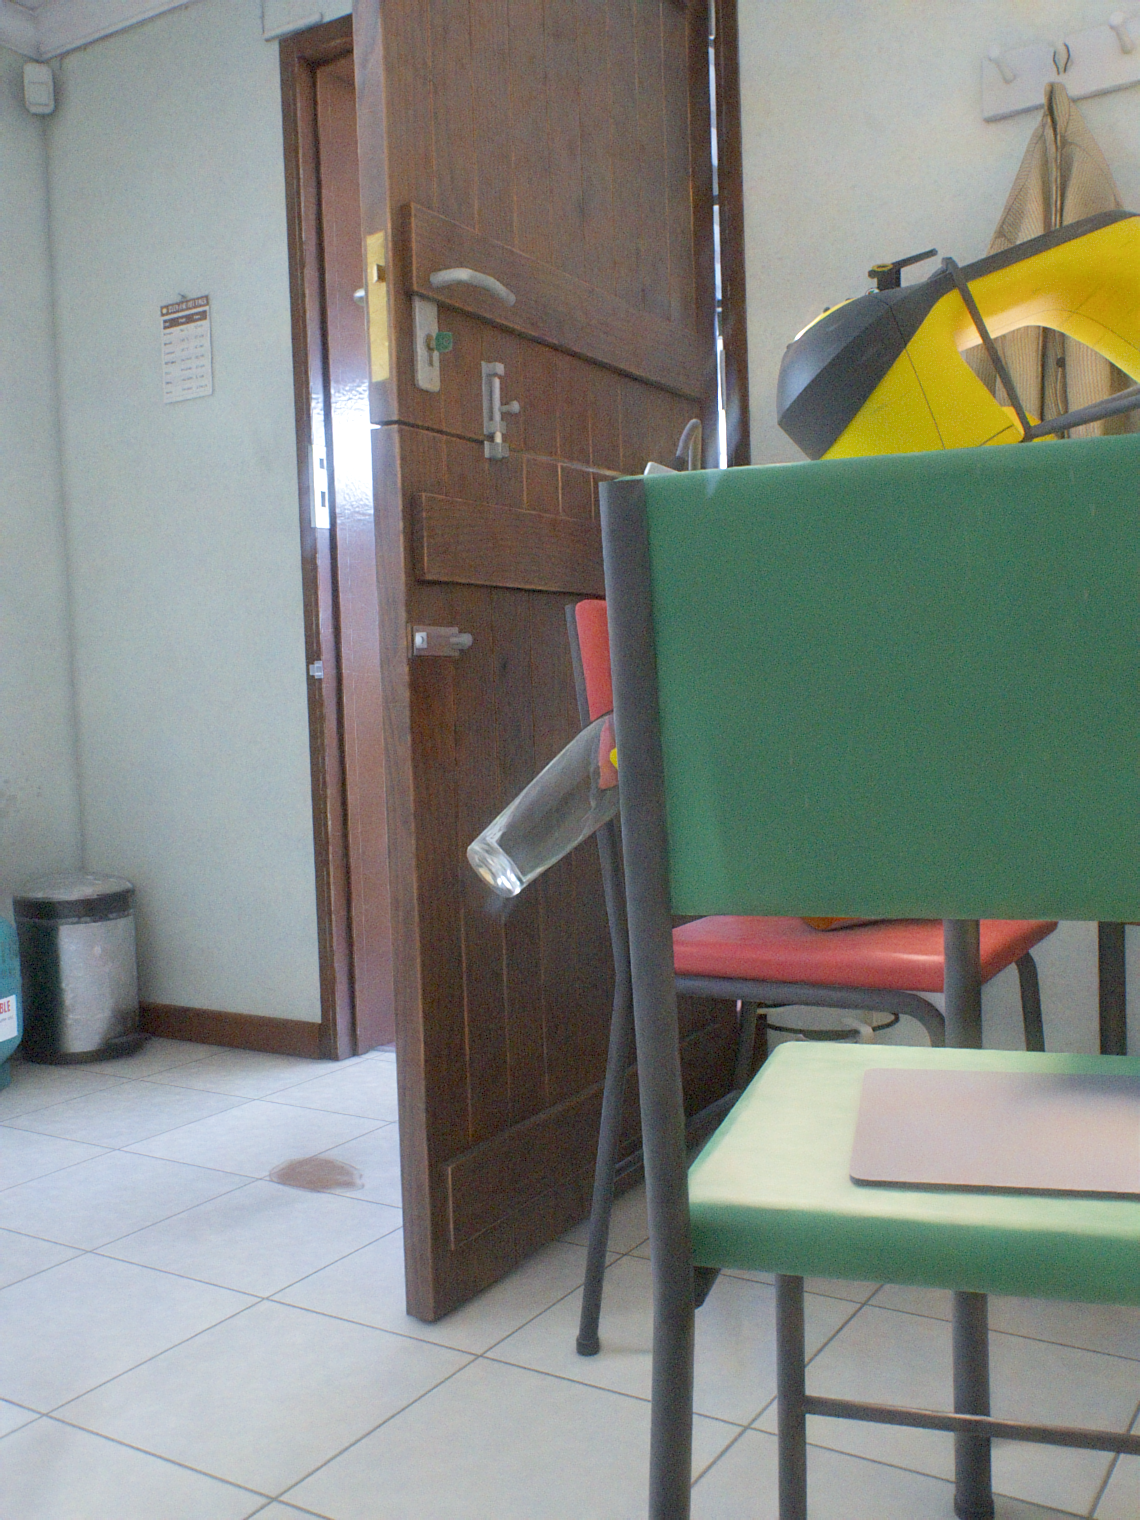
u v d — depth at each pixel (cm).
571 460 199.0
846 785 66.4
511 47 186.1
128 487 321.5
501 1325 169.9
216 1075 289.7
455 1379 156.9
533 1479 136.3
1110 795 62.9
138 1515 132.6
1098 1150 79.8
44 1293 184.0
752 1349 161.5
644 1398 151.2
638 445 216.4
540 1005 191.0
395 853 168.4
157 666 320.0
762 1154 82.3
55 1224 208.6
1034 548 62.1
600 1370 157.8
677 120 228.7
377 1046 308.1
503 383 184.0
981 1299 125.9
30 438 325.8
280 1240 199.3
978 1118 86.4
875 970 142.2
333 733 296.5
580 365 201.3
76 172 324.5
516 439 186.6
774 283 236.5
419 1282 170.4
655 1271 72.7
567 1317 171.5
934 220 221.8
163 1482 138.1
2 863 319.2
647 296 219.3
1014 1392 149.7
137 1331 171.8
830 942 149.3
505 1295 178.4
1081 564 61.6
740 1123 88.3
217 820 312.8
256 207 296.2
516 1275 184.4
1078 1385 150.7
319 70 291.9
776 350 237.0
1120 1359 156.1
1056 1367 154.8
